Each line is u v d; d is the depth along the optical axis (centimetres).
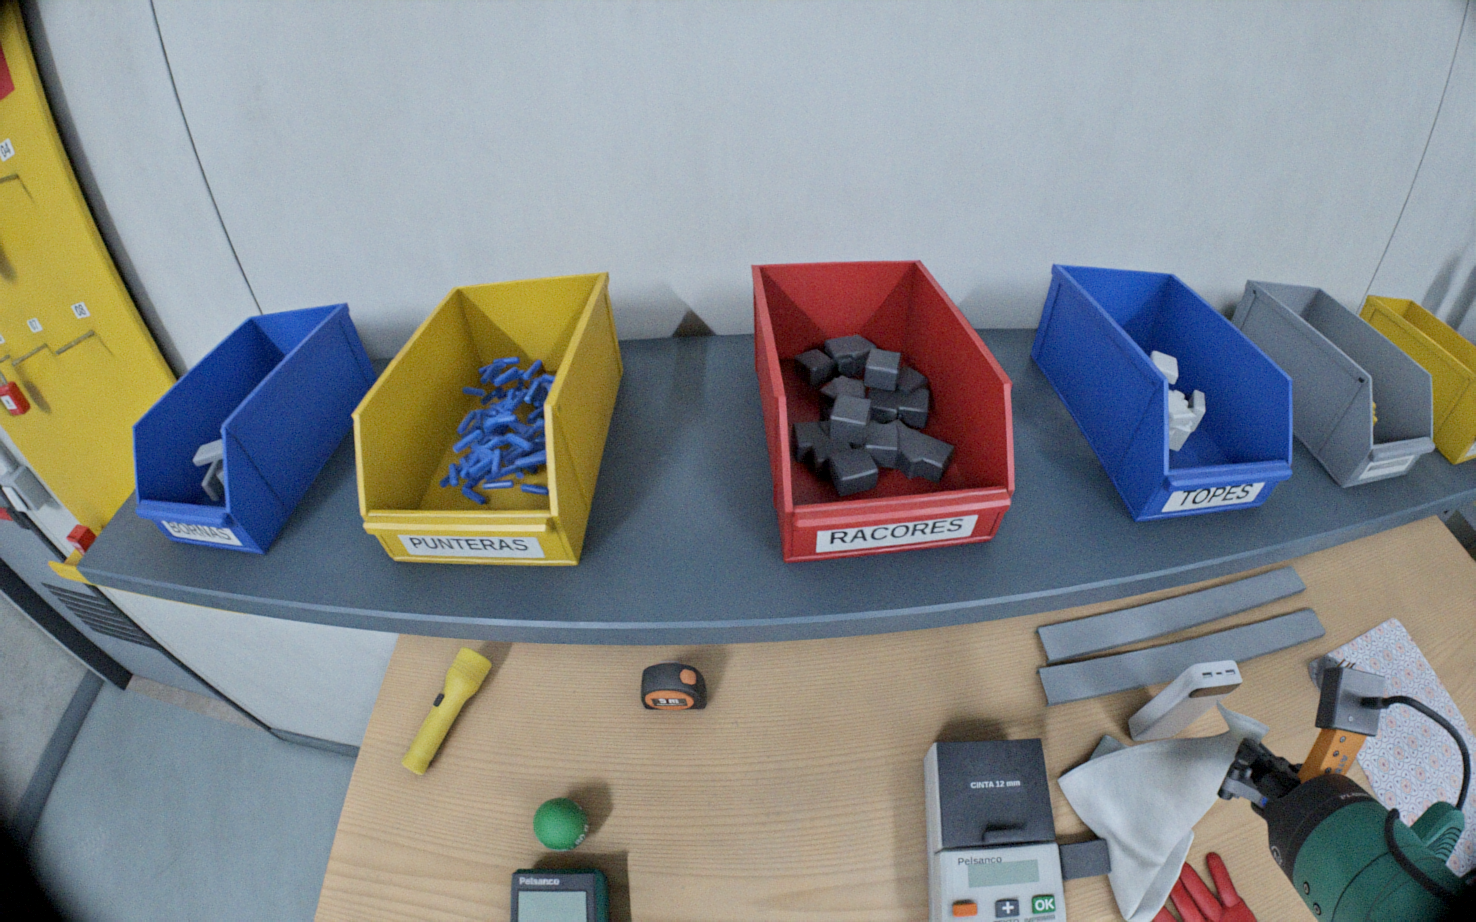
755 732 57.0
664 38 29.5
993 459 25.0
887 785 51.4
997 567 24.7
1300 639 55.5
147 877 77.5
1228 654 56.4
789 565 25.5
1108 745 51.0
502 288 33.4
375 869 41.3
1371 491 25.8
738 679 62.2
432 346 30.0
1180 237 38.2
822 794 51.1
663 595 24.3
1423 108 27.3
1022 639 64.0
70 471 46.7
